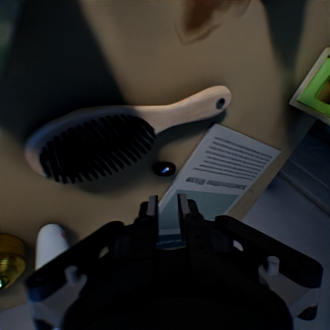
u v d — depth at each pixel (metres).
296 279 0.095
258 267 0.112
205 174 0.359
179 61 0.220
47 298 0.096
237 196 0.464
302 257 0.101
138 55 0.198
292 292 0.092
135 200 0.326
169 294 0.086
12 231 0.260
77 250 0.115
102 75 0.195
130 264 0.092
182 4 0.188
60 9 0.155
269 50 0.262
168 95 0.238
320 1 0.250
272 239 0.115
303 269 0.094
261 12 0.226
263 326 0.051
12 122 0.187
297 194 1.018
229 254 0.135
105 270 0.127
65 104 0.197
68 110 0.201
